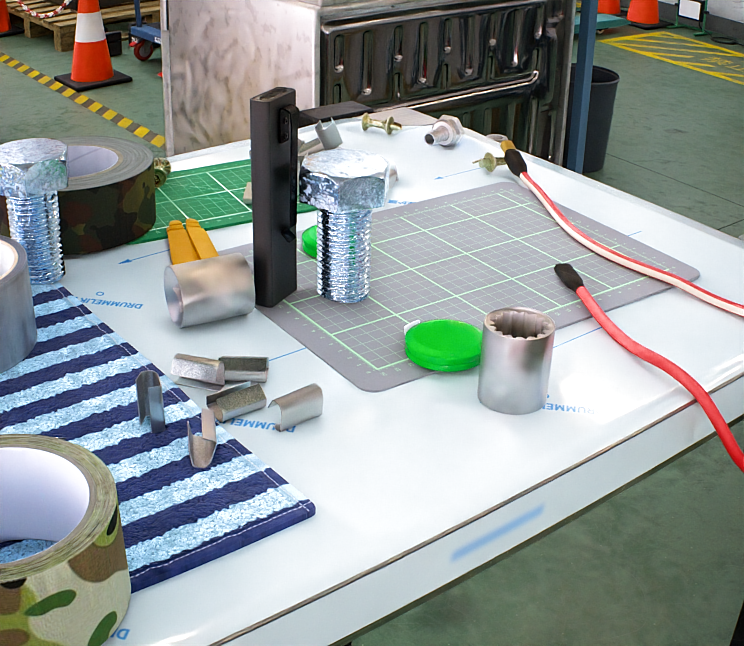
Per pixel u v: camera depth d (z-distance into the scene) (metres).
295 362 0.638
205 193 0.872
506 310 0.604
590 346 0.667
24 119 4.196
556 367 0.642
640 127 4.273
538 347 0.576
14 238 0.693
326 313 0.692
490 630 1.748
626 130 4.226
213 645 0.428
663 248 0.808
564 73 2.470
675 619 1.769
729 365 0.649
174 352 0.644
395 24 2.072
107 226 0.758
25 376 0.603
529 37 2.334
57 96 4.492
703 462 2.193
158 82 4.683
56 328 0.656
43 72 4.864
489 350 0.585
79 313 0.675
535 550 1.937
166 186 0.885
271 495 0.515
